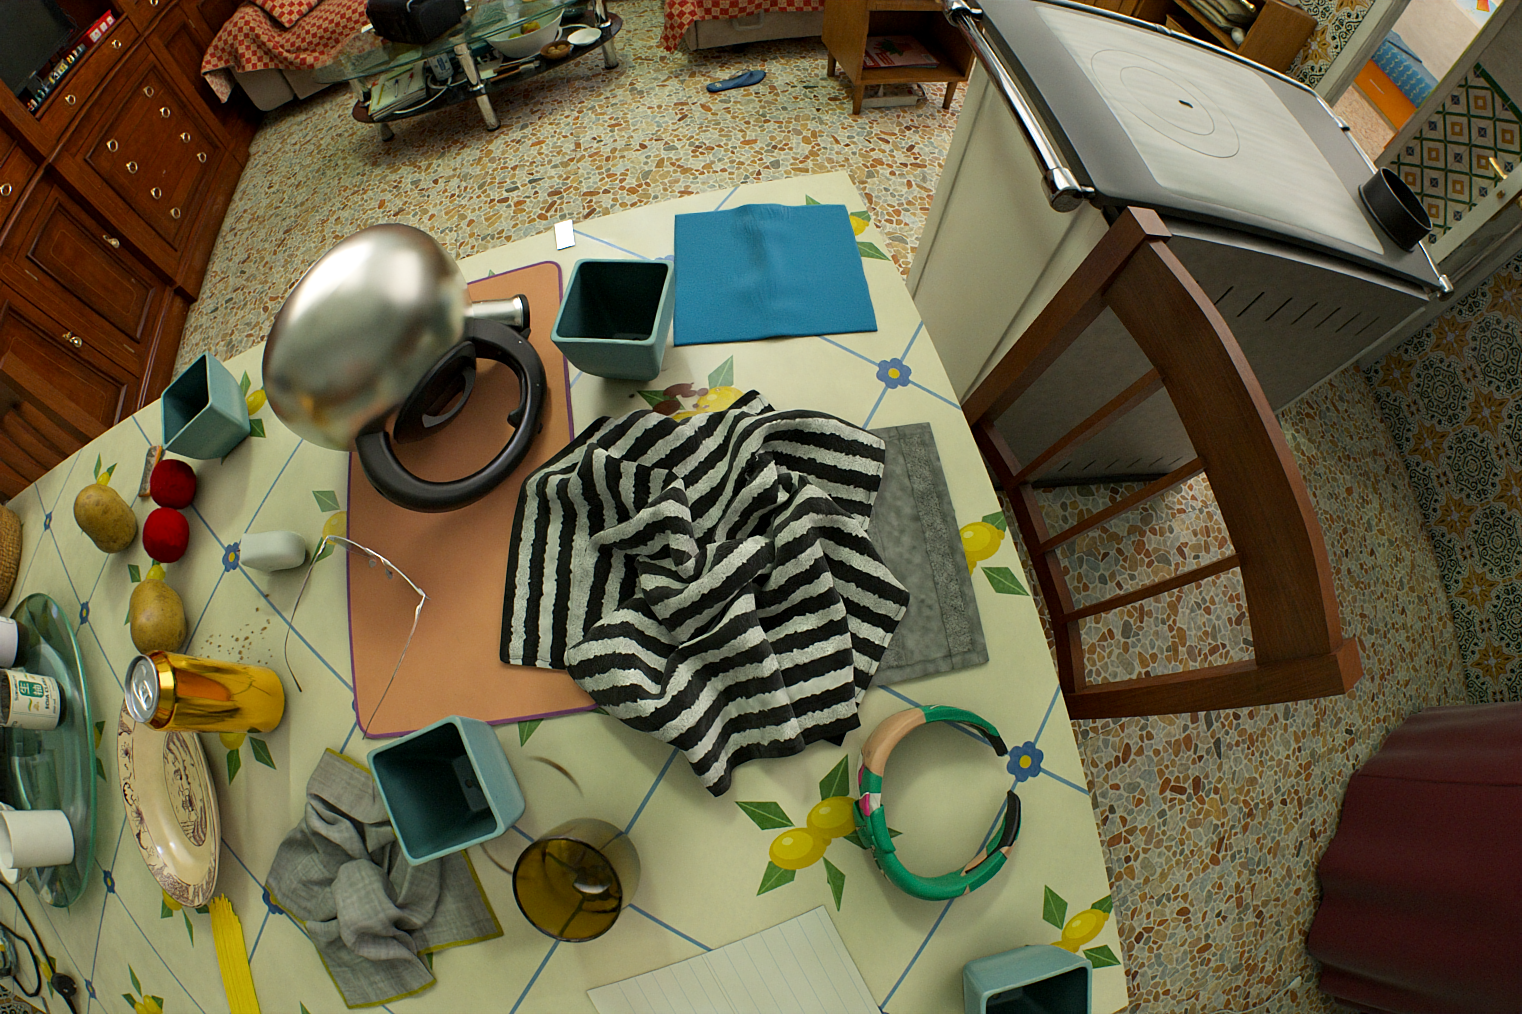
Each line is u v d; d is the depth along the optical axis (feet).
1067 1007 1.000
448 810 1.263
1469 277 2.848
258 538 1.402
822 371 1.723
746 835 1.337
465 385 1.505
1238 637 3.842
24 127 1.833
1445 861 1.863
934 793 1.364
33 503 1.604
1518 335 2.425
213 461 1.652
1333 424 4.477
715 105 5.597
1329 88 3.631
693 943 1.245
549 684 1.440
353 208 5.289
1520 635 2.752
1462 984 1.190
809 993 1.196
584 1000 1.182
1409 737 3.001
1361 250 1.586
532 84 5.869
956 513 1.590
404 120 5.797
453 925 1.227
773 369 1.725
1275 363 2.407
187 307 4.937
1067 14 1.984
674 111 5.570
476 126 5.631
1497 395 2.863
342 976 1.140
